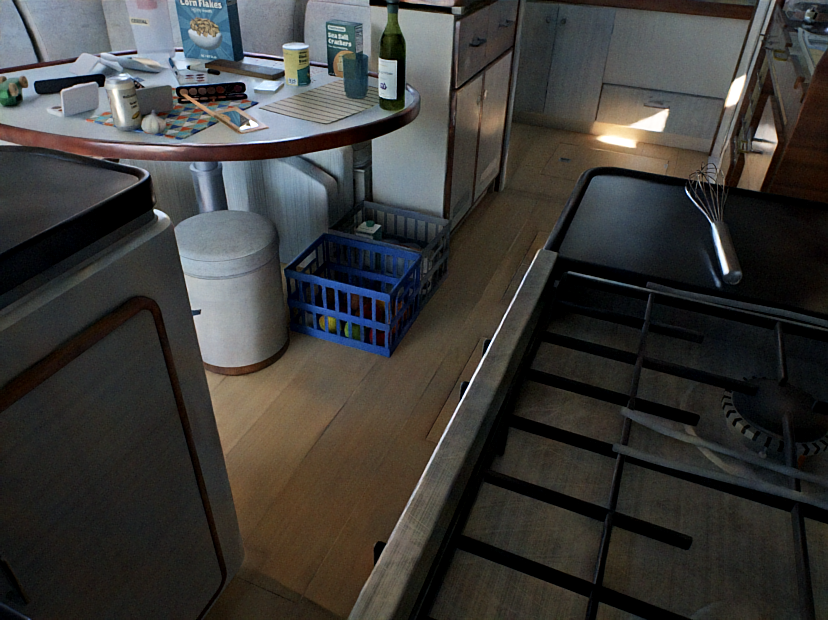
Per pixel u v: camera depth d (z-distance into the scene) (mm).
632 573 426
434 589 366
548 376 525
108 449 822
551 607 404
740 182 1847
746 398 526
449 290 2303
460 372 1929
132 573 934
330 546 1424
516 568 387
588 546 442
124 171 838
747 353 626
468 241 2610
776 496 428
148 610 995
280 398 1813
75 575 822
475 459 470
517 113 3832
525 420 481
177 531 1017
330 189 2184
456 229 2668
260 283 1763
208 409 1046
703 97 3385
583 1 3358
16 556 724
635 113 3554
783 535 454
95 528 836
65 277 732
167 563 1013
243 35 2678
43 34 2690
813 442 497
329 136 1551
